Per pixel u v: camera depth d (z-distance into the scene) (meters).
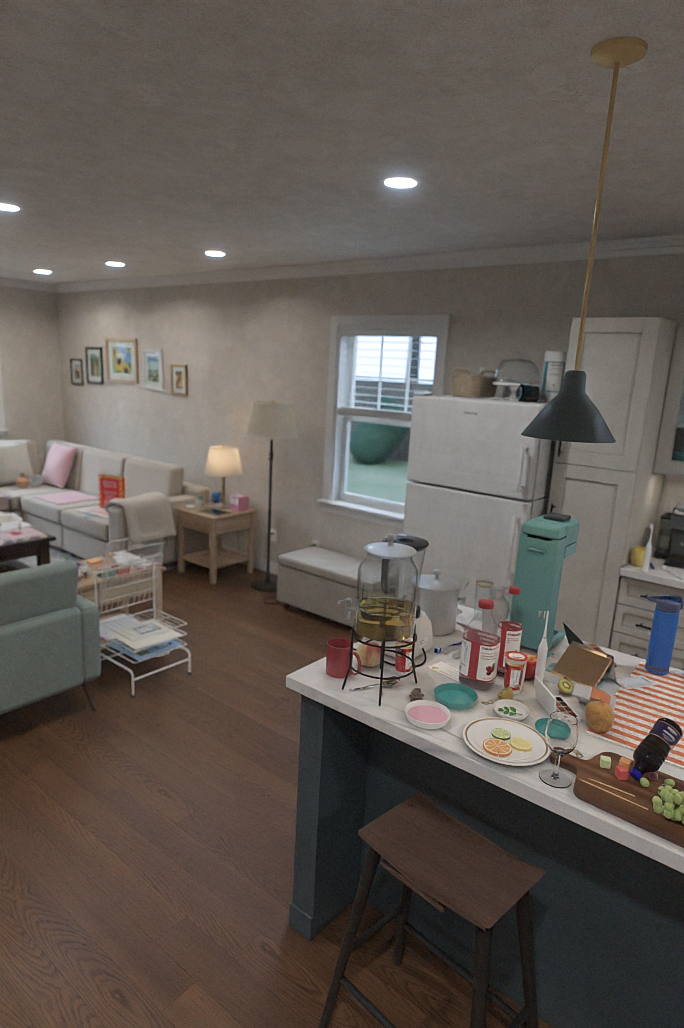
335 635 4.524
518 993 1.915
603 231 3.404
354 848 2.205
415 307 4.509
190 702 3.529
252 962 2.011
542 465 3.390
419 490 3.747
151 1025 1.804
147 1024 1.806
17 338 7.192
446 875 1.542
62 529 5.946
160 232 4.060
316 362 5.146
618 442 3.201
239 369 5.715
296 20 1.500
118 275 6.267
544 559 2.110
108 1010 1.839
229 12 1.481
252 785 2.859
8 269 6.259
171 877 2.325
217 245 4.400
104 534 5.447
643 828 1.342
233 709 3.481
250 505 5.881
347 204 3.133
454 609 2.284
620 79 1.704
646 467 3.300
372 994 1.928
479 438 3.459
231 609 4.902
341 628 4.653
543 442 3.342
